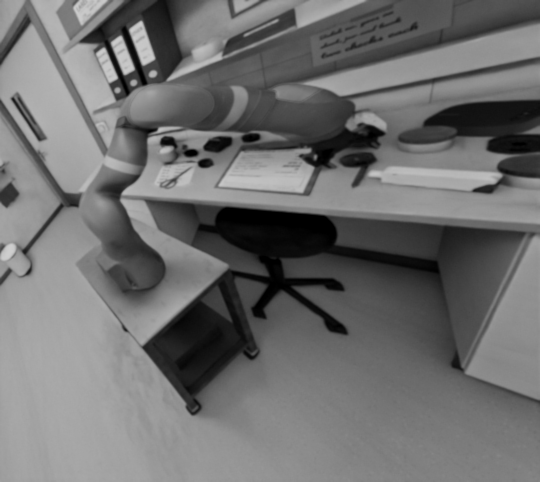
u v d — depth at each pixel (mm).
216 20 761
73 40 935
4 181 2423
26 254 2563
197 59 749
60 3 1097
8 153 2452
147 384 1053
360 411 700
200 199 794
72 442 1053
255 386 859
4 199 2347
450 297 677
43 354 1485
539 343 465
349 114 449
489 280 493
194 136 1083
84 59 1220
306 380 802
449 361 677
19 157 2535
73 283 1806
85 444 1020
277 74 744
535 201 376
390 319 795
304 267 1041
